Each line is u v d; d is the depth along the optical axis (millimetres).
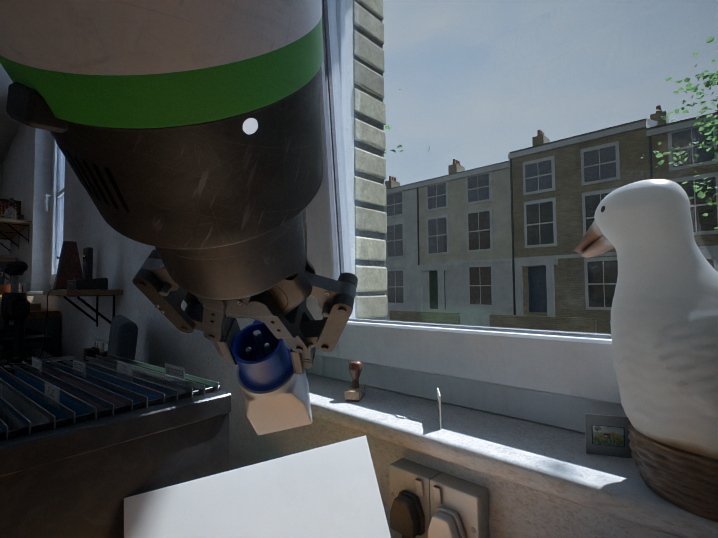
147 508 400
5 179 4855
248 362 278
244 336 303
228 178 130
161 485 424
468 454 519
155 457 420
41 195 3325
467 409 689
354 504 504
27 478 338
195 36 97
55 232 3276
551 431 580
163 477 426
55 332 2376
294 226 192
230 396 486
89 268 1587
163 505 407
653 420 385
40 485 345
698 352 350
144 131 112
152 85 102
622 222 422
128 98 103
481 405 676
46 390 433
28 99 107
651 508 386
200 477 458
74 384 534
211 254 169
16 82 110
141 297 1464
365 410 688
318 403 735
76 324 2148
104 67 97
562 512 467
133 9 89
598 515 442
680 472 366
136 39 94
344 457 527
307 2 116
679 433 365
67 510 359
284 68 118
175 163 121
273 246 182
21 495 334
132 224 143
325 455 516
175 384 493
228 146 123
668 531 377
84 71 98
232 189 134
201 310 277
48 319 2353
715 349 341
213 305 231
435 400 740
